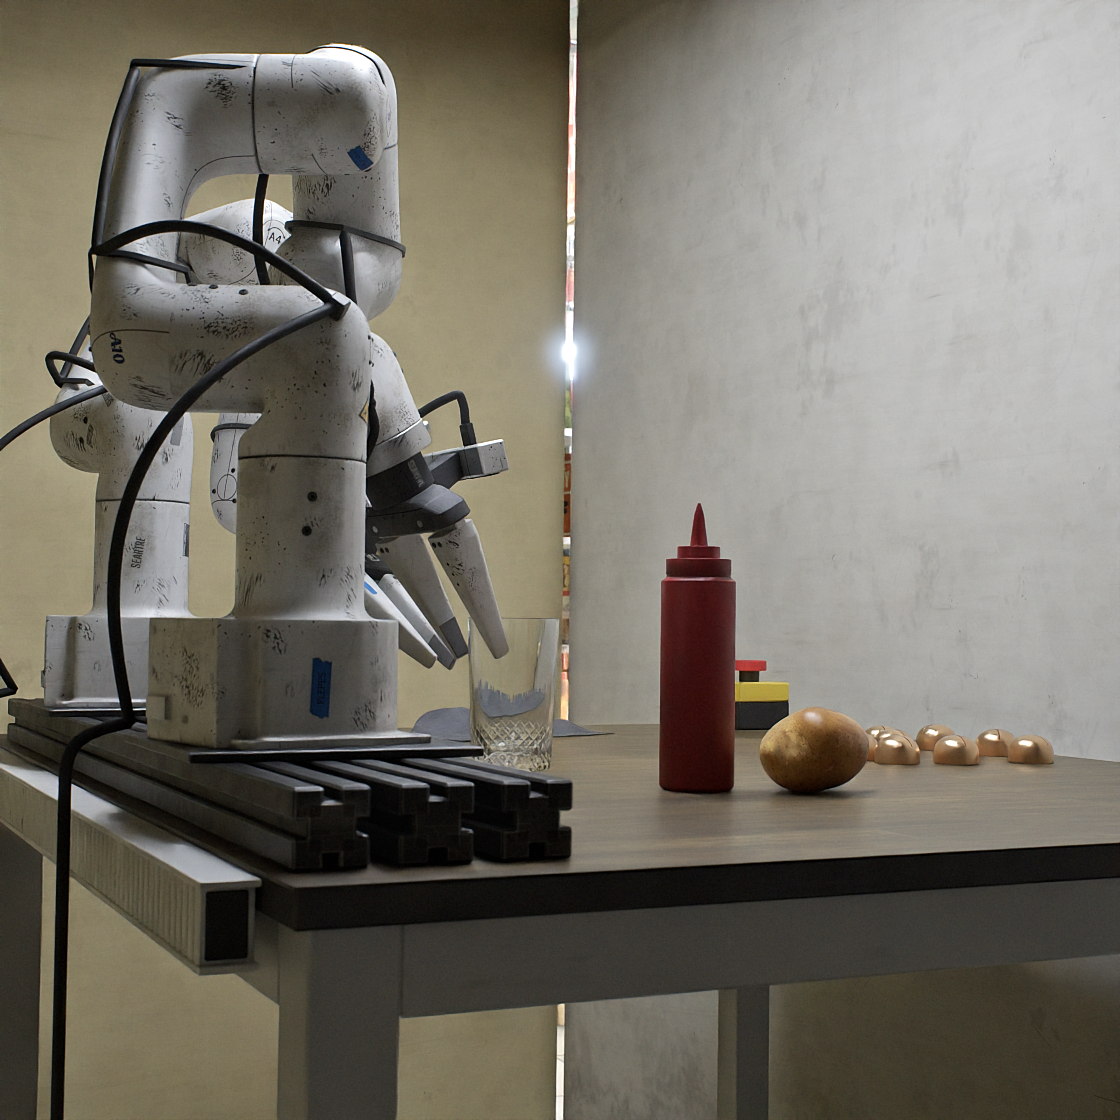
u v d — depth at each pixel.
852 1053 2.106
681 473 2.508
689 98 2.517
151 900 0.924
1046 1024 1.810
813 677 2.201
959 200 1.972
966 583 1.943
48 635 1.448
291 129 1.168
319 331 1.067
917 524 2.023
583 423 2.787
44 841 1.240
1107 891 1.010
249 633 1.019
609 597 2.692
